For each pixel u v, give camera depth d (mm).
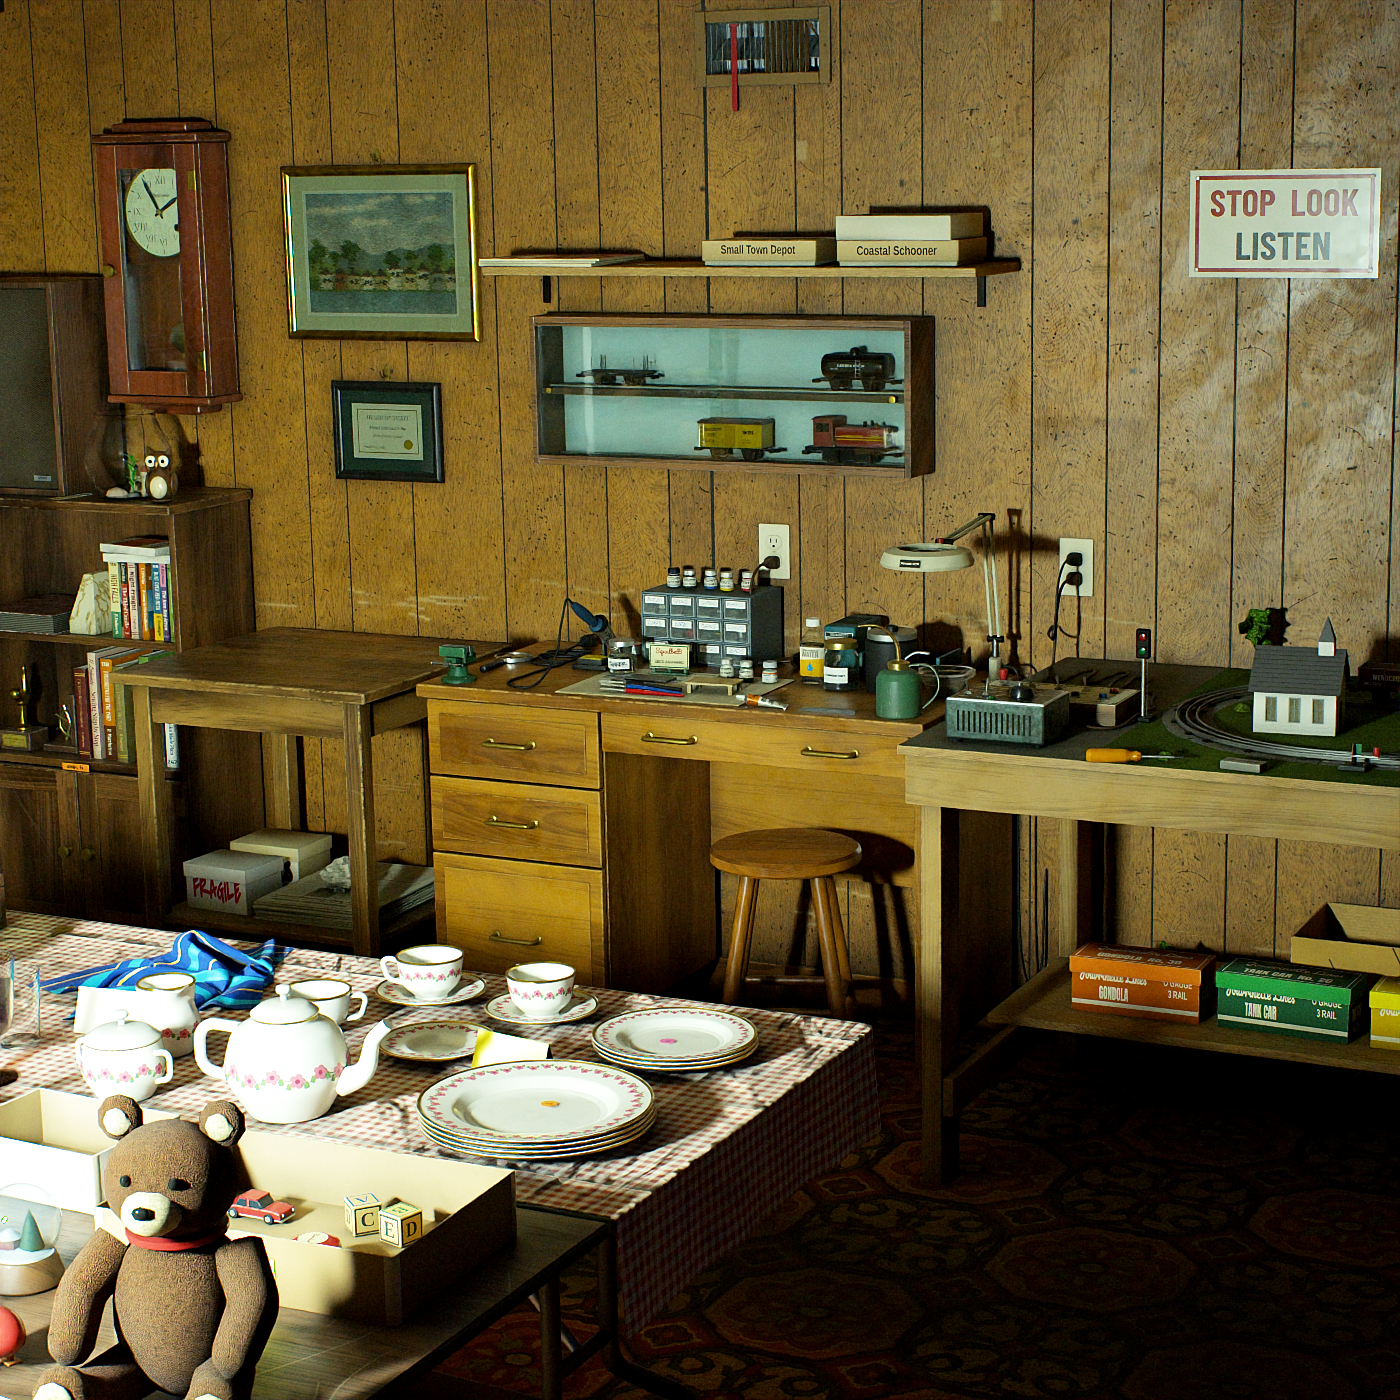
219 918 5922
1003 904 5624
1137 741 4757
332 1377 2496
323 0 6034
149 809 5903
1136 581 5458
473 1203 2722
